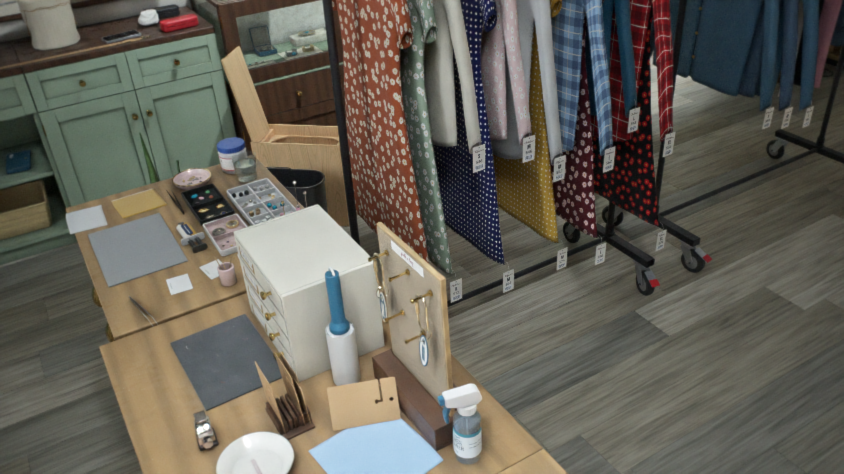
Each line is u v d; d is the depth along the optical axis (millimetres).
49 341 2824
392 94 1961
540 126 2221
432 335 1074
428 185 2111
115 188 3359
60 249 3382
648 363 2557
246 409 1227
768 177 3607
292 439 1167
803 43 2531
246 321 1419
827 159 3733
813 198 3420
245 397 1251
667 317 2758
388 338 1361
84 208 1836
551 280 2990
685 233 2943
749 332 2664
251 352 1343
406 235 2181
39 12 3020
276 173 3266
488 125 2103
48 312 2981
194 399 1253
